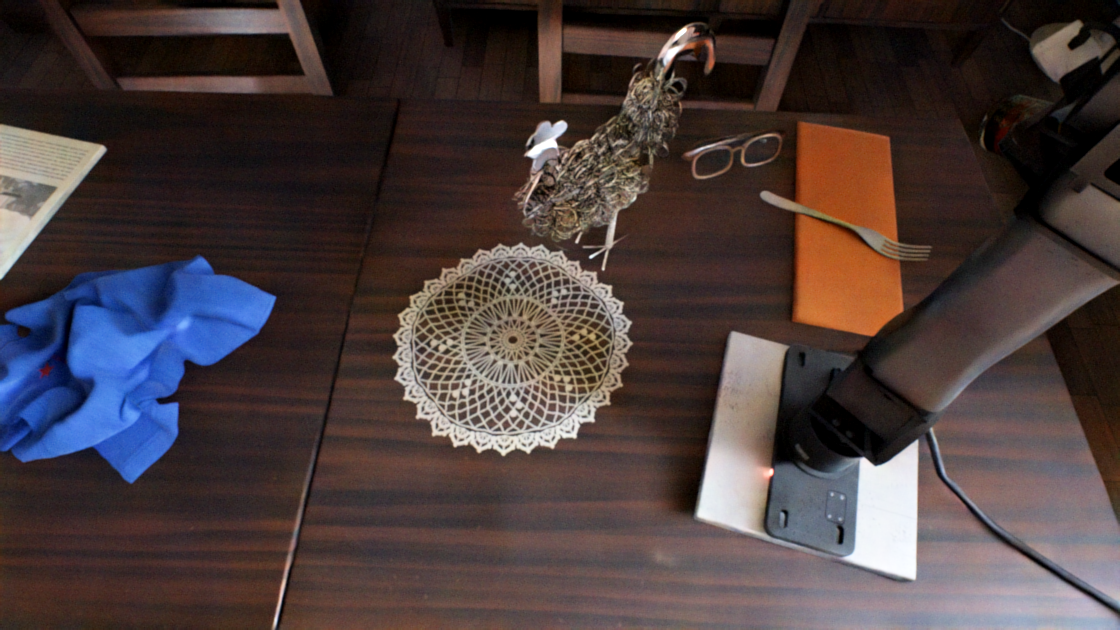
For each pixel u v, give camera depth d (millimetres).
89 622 472
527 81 1882
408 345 597
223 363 584
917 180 724
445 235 665
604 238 669
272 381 576
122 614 476
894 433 426
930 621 490
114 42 1926
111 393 529
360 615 481
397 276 637
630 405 574
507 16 2036
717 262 657
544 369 590
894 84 1925
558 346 603
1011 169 1760
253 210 675
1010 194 1712
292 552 504
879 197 706
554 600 491
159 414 535
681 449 555
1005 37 2062
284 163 709
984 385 594
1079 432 573
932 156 744
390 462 542
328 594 488
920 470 551
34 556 494
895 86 1920
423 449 548
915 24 1825
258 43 1939
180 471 532
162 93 761
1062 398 590
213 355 585
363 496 527
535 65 1919
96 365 547
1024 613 494
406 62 1911
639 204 693
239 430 552
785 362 575
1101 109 234
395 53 1930
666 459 550
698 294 637
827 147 742
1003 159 1778
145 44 1925
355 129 739
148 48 1916
